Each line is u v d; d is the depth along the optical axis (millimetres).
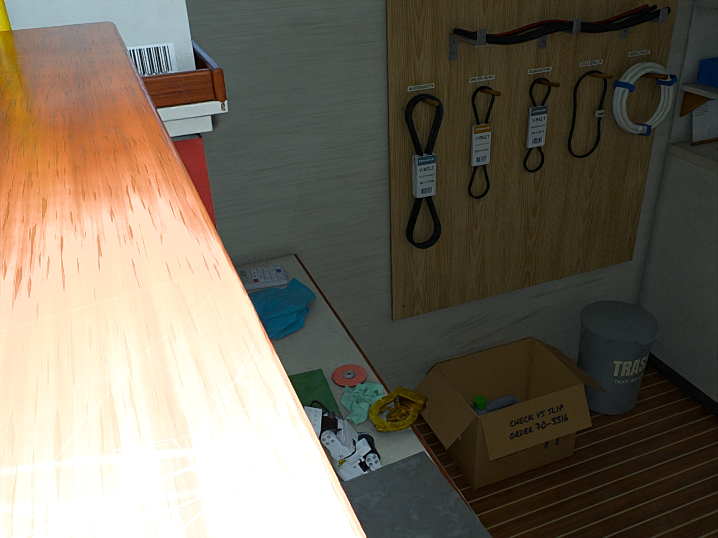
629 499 2159
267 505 71
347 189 2015
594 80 2154
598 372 2434
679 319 2538
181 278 114
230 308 105
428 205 2114
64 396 88
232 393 87
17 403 87
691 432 2409
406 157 2024
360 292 2201
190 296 108
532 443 2113
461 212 2191
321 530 68
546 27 1866
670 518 2089
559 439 2268
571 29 1903
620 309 2459
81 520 70
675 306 2543
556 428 2141
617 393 2448
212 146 1806
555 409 2144
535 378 2455
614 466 2283
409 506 943
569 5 2000
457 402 2148
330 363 1553
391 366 2395
